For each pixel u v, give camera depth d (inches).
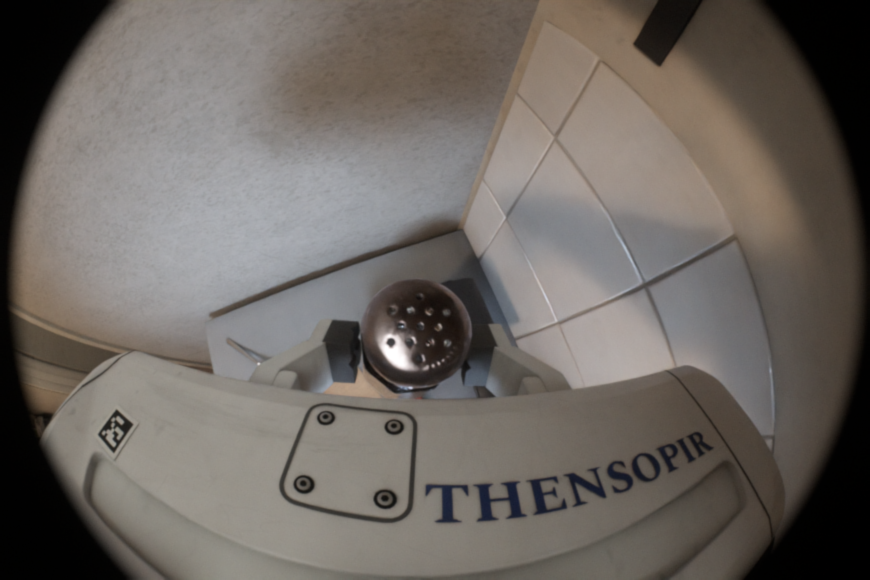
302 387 3.02
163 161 5.66
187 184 7.26
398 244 20.90
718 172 3.80
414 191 15.33
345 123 9.05
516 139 10.92
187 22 2.38
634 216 6.88
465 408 2.11
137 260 8.14
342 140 9.78
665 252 6.15
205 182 7.79
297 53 5.50
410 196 15.64
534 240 12.65
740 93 2.16
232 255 12.74
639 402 2.03
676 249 5.73
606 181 7.44
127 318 10.70
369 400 2.13
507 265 16.12
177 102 4.36
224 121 6.18
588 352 11.10
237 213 10.34
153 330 14.03
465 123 11.53
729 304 4.28
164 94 3.77
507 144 11.68
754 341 3.49
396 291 3.26
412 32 6.34
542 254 12.41
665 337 6.85
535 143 9.92
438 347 3.06
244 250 12.96
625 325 8.54
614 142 6.47
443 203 17.86
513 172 12.18
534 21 6.59
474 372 3.69
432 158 13.17
